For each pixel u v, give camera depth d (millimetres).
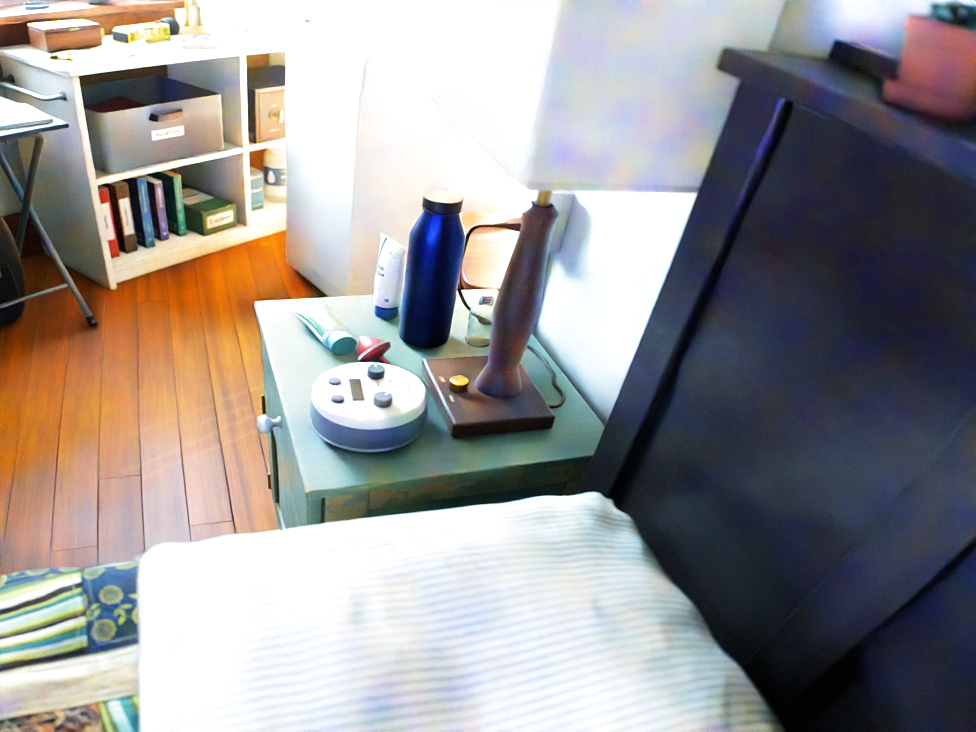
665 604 569
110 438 1651
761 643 655
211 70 2141
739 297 626
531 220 802
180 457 1630
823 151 516
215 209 2331
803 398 573
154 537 1437
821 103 477
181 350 1961
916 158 447
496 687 495
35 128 1536
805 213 542
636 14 528
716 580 709
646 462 800
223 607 528
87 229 2056
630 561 613
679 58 563
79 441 1631
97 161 1967
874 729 537
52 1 1978
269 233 2584
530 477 973
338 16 2680
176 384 1840
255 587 543
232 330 2067
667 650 521
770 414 611
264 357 1170
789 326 576
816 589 573
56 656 612
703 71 577
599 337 1045
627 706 477
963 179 394
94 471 1562
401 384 919
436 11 2877
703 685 496
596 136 598
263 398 1275
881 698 529
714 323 662
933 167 437
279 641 499
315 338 1090
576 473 999
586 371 1094
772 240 579
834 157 508
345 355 1063
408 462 894
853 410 528
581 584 570
